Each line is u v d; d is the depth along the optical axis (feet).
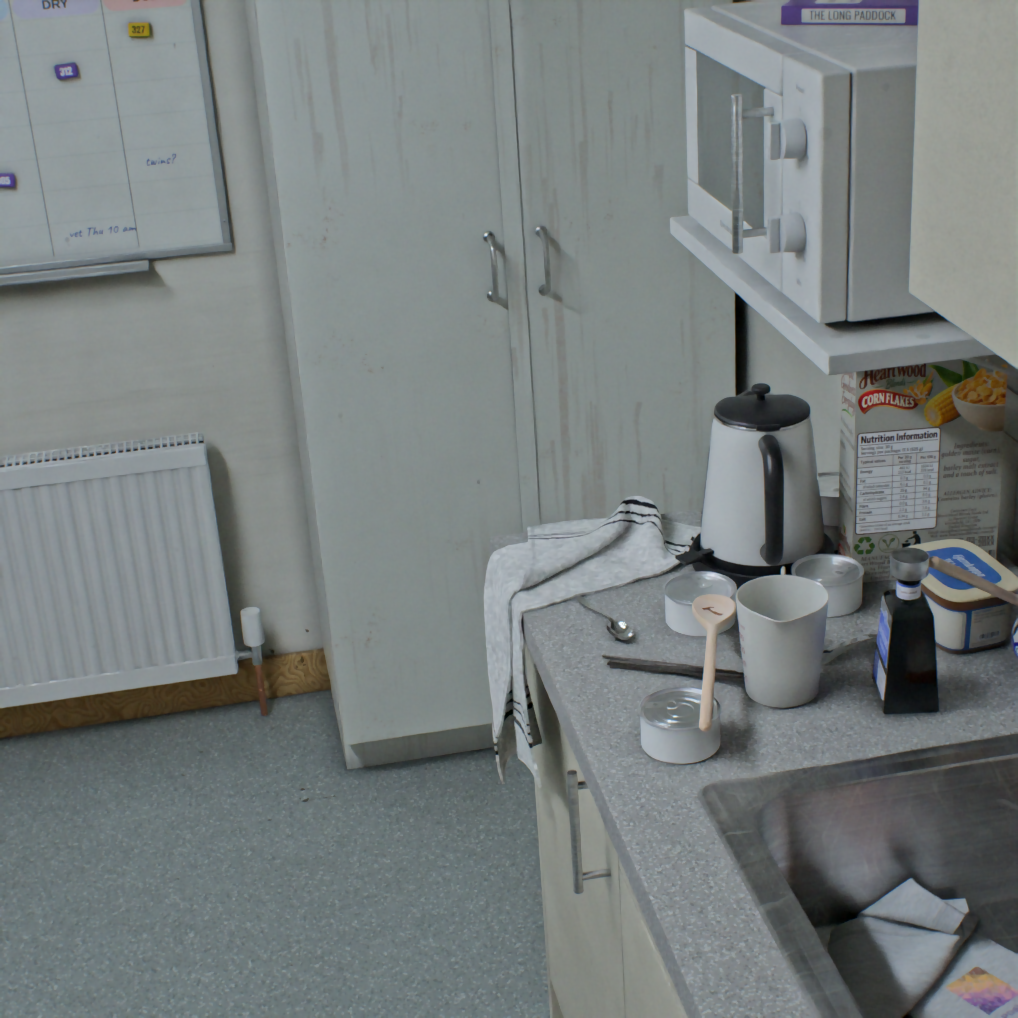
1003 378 6.771
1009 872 6.026
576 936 7.643
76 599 11.379
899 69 5.387
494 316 10.115
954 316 4.948
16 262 10.750
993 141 4.557
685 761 5.929
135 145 10.612
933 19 4.816
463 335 10.124
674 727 5.901
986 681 6.333
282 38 9.247
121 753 11.760
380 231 9.775
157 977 9.592
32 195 10.608
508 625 7.215
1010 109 4.438
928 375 6.741
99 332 11.075
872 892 5.939
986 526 7.035
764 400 7.054
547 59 9.577
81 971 9.675
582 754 6.089
